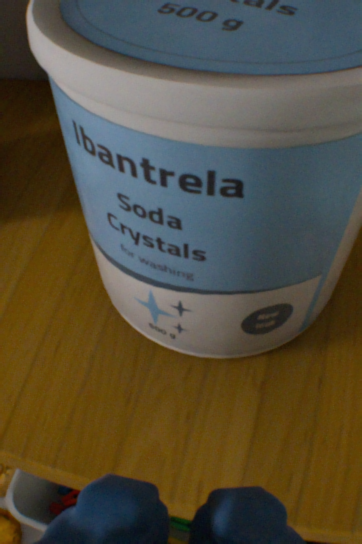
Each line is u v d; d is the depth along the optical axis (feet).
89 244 0.766
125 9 0.411
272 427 0.600
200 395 0.627
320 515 0.532
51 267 0.743
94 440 0.594
